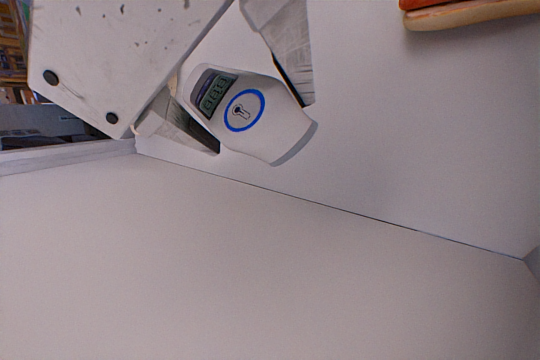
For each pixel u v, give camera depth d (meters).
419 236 0.154
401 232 0.159
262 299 0.106
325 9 0.165
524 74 0.111
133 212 0.202
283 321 0.095
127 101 0.082
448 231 0.148
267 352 0.083
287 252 0.140
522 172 0.120
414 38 0.136
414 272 0.121
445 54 0.128
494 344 0.084
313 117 0.193
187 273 0.124
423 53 0.135
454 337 0.087
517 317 0.094
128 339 0.089
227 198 0.229
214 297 0.108
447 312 0.097
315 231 0.164
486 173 0.129
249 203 0.215
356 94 0.165
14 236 0.167
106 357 0.083
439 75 0.132
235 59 0.236
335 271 0.123
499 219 0.130
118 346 0.086
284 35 0.065
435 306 0.100
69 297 0.110
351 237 0.155
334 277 0.119
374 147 0.166
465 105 0.128
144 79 0.072
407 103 0.146
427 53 0.133
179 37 0.059
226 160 0.289
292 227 0.170
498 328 0.090
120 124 0.095
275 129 0.081
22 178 0.320
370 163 0.171
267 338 0.088
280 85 0.081
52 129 2.428
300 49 0.069
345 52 0.163
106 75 0.073
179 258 0.137
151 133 0.111
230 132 0.091
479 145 0.128
